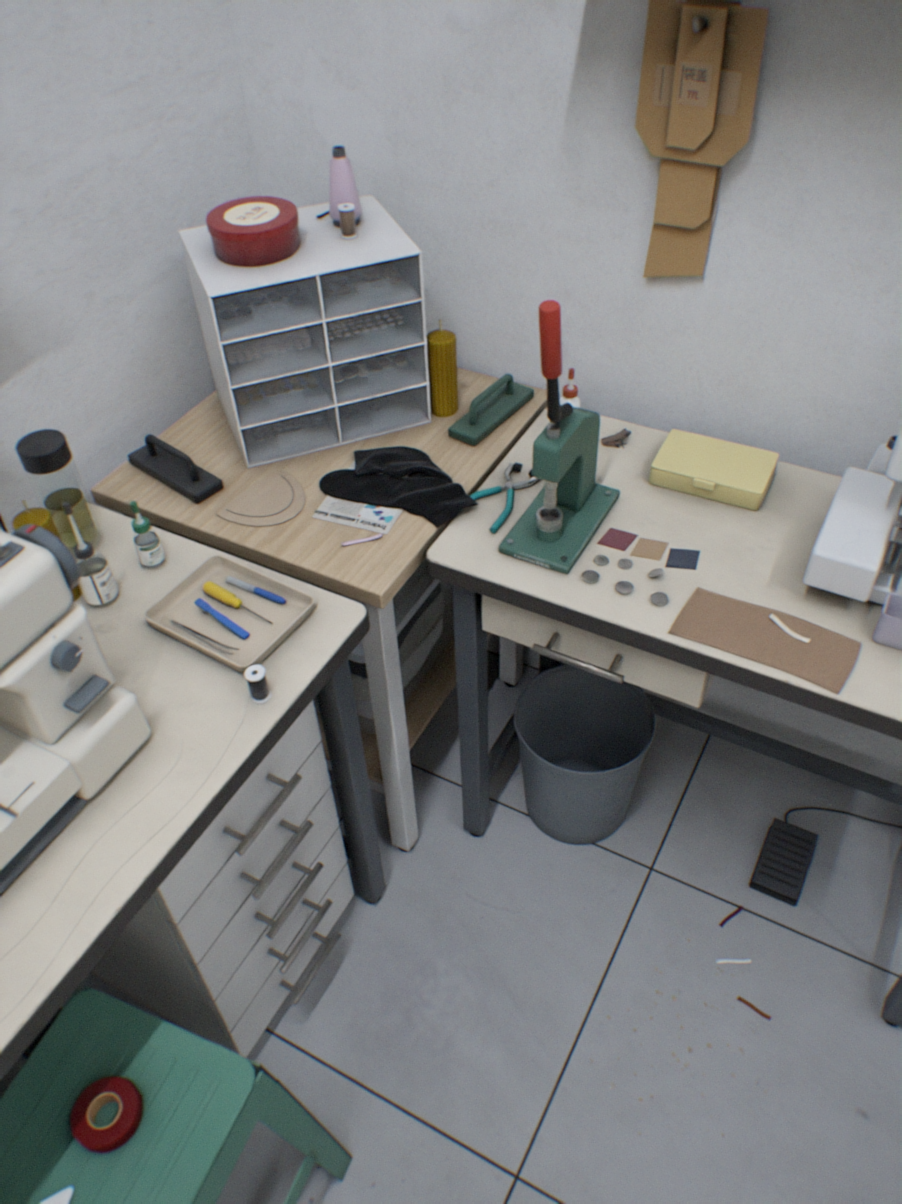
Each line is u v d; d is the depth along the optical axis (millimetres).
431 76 1438
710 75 1208
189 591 1337
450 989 1693
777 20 1177
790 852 1805
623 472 1502
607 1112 1540
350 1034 1644
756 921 1762
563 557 1339
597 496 1439
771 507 1427
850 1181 1458
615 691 1862
